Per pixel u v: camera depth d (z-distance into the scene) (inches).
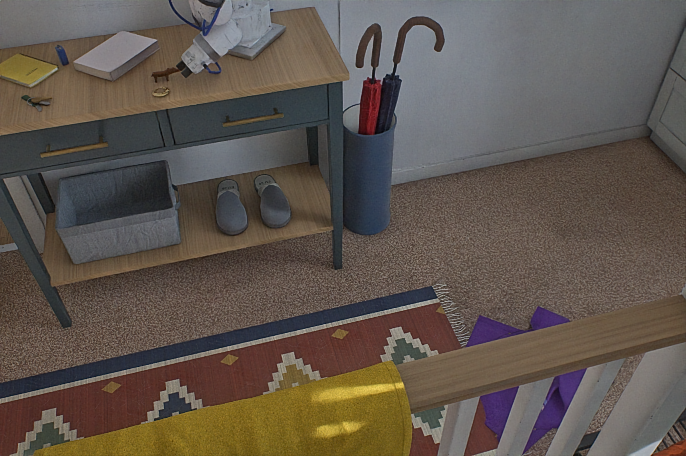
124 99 62.55
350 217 91.69
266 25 70.21
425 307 83.22
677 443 63.71
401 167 99.15
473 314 82.60
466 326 81.27
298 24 73.03
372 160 83.09
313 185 87.83
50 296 77.09
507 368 33.51
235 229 80.37
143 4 71.28
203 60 62.04
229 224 80.08
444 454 39.99
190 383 75.55
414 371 33.44
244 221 80.97
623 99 102.03
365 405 31.37
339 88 67.50
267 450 30.44
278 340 79.76
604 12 89.20
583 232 92.90
